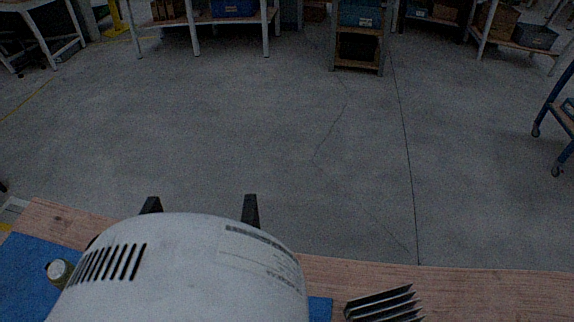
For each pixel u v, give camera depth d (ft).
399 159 5.501
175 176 5.353
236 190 5.107
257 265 0.239
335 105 6.656
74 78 8.545
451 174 5.217
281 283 0.240
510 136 5.948
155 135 6.160
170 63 8.426
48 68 9.554
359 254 4.252
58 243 1.246
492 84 7.513
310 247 4.361
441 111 6.521
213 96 7.043
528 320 0.944
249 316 0.198
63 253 1.193
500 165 5.339
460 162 5.417
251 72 7.747
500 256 4.022
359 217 4.681
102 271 0.208
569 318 0.937
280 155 5.637
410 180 5.152
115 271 0.205
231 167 5.466
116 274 0.203
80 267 0.225
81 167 5.598
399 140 5.853
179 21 8.309
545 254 3.941
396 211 4.727
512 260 3.947
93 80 8.231
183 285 0.201
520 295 1.017
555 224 4.307
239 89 7.201
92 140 6.179
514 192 4.859
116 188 5.188
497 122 6.289
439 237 4.358
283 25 9.534
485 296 1.039
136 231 0.245
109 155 5.805
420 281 1.119
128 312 0.174
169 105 6.891
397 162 5.451
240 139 5.967
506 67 8.381
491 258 4.019
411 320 0.910
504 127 6.167
